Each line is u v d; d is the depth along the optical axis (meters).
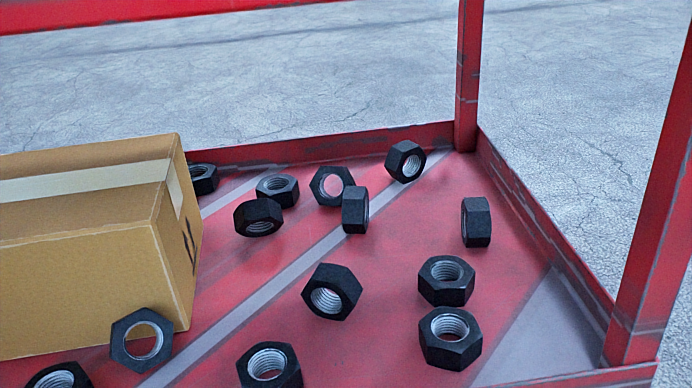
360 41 1.806
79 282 0.493
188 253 0.590
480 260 0.607
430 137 0.831
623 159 1.036
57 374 0.480
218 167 0.815
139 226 0.472
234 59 1.739
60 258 0.476
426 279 0.547
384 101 1.359
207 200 0.758
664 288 0.381
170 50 1.877
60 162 0.582
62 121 1.401
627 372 0.422
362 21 2.017
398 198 0.727
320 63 1.644
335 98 1.399
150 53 1.864
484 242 0.611
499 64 1.525
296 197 0.737
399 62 1.600
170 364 0.512
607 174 0.995
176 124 1.331
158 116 1.383
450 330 0.516
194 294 0.594
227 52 1.809
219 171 0.819
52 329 0.517
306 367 0.498
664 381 0.615
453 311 0.507
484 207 0.604
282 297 0.580
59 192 0.525
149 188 0.521
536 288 0.563
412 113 1.286
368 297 0.570
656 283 0.377
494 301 0.552
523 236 0.638
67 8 0.234
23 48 2.040
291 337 0.530
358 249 0.640
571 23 1.806
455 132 0.820
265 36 1.940
